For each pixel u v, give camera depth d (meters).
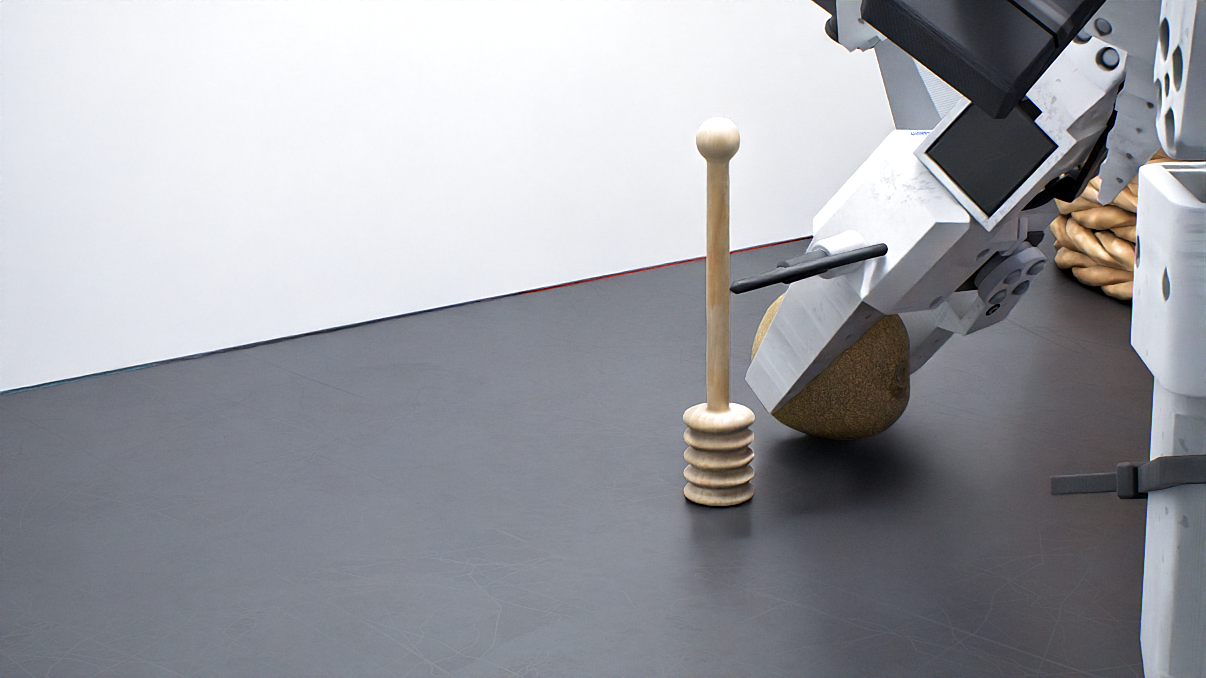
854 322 0.612
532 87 0.829
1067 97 0.559
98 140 0.731
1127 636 0.521
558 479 0.637
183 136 0.749
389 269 0.809
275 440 0.677
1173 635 0.337
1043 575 0.559
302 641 0.527
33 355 0.735
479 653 0.519
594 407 0.704
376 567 0.573
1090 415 0.685
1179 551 0.333
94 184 0.734
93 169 0.733
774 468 0.643
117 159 0.737
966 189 0.578
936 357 0.751
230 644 0.527
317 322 0.796
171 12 0.737
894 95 0.611
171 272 0.758
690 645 0.521
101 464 0.658
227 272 0.770
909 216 0.585
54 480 0.645
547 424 0.687
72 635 0.534
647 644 0.522
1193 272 0.308
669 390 0.720
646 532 0.594
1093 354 0.751
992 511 0.604
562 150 0.843
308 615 0.543
